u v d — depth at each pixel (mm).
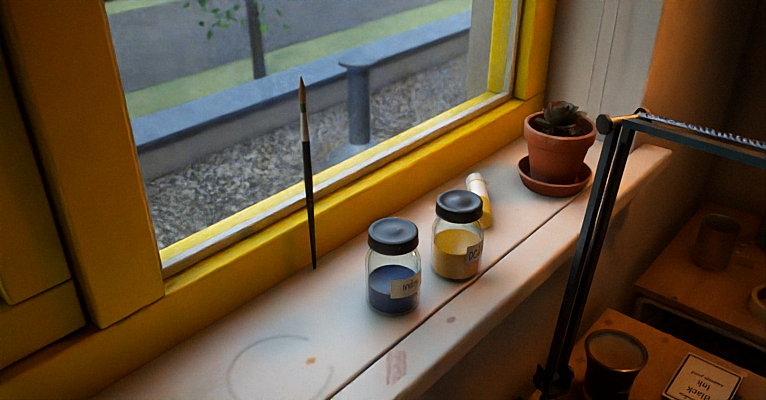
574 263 684
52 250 471
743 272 1179
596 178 622
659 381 920
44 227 461
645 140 960
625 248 1081
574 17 911
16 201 439
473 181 795
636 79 885
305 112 583
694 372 913
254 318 609
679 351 973
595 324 1026
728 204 1414
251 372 548
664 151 922
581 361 955
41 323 484
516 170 872
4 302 468
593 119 952
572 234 734
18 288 461
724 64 1177
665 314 1582
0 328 461
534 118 825
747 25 1212
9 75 410
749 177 1362
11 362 476
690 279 1161
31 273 465
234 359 562
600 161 612
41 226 459
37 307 478
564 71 953
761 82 1277
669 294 1124
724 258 1168
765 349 1034
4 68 406
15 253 451
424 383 550
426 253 702
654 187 1092
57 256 476
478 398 789
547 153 783
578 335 1040
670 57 916
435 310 621
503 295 638
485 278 662
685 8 893
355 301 631
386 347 575
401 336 588
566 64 947
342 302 629
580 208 784
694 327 1393
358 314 614
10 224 442
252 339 584
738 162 1365
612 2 867
